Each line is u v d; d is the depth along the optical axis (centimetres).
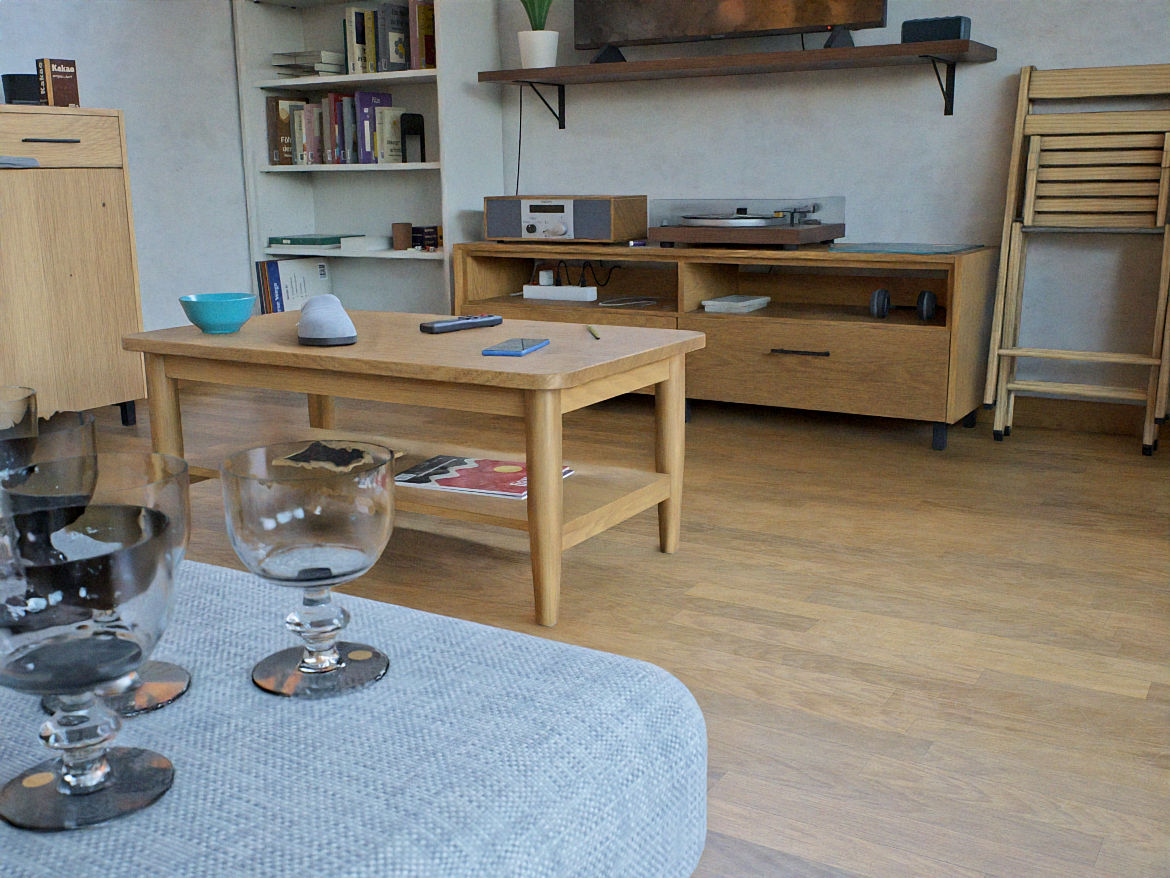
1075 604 199.8
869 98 342.2
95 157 330.8
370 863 51.3
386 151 413.7
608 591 209.1
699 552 229.7
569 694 67.1
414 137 423.7
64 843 53.0
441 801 56.1
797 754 150.0
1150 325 315.5
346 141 416.6
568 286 377.3
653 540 237.5
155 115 396.4
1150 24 302.3
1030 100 315.2
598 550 231.8
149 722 64.6
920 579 213.0
